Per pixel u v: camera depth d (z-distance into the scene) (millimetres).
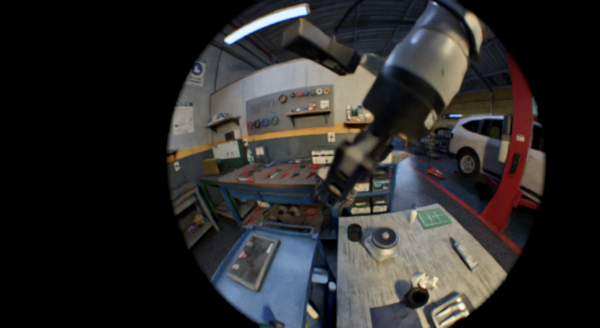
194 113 665
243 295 116
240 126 1218
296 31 56
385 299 176
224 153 1172
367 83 1263
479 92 4131
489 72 2427
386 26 2681
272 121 1267
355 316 134
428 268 243
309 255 364
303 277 267
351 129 1425
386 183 1404
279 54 2689
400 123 79
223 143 1127
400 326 93
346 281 238
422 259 282
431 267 243
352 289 213
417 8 1552
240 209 1241
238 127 1216
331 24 2219
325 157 1258
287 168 1167
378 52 4838
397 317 119
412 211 459
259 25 463
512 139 689
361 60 109
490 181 1395
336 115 1356
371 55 100
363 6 1622
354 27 2373
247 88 1065
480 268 157
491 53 1490
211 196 1076
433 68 55
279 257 323
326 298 339
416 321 95
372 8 1720
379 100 80
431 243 337
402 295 179
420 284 191
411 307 126
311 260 321
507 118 719
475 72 2939
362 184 1377
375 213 1529
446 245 307
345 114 1362
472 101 4858
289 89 1185
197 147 829
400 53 63
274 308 127
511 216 820
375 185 1398
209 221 768
